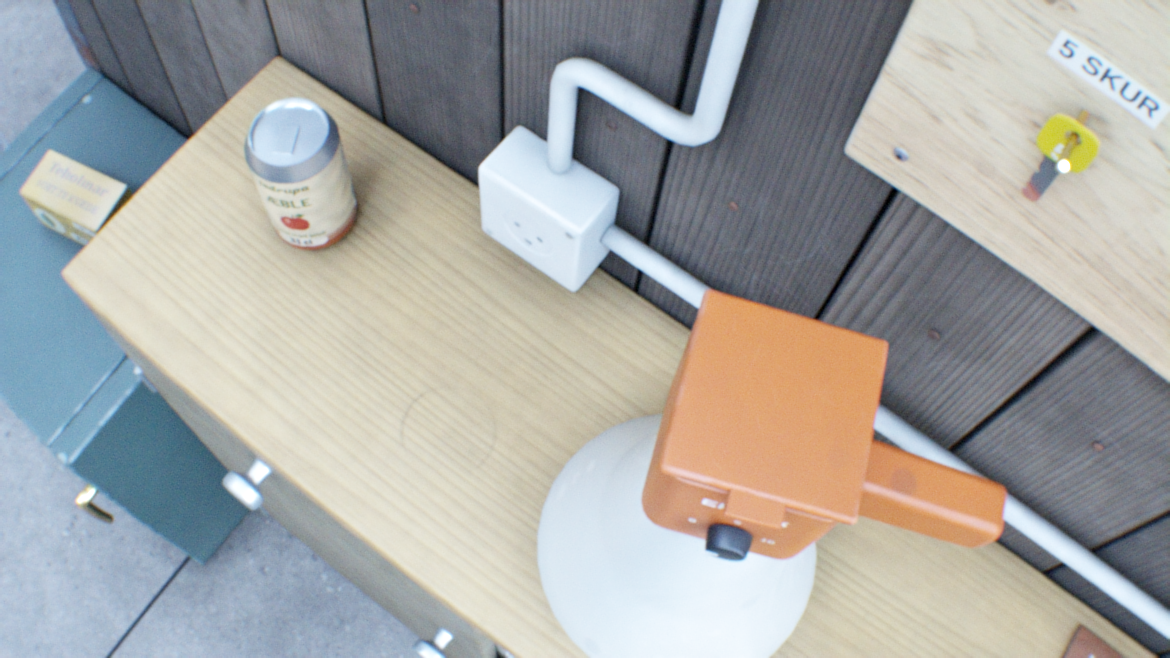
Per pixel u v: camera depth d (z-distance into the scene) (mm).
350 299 731
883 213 530
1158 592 596
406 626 1357
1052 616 660
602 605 603
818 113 479
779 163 529
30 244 1110
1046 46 341
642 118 541
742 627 592
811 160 510
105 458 1071
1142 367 457
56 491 1526
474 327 727
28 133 1174
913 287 538
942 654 647
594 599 607
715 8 467
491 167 651
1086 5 315
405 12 650
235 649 1449
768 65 475
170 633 1450
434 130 759
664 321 737
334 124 669
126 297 721
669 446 403
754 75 487
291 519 1102
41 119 1184
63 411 1030
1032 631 655
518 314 733
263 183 657
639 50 529
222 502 1427
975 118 393
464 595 650
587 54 561
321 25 740
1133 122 338
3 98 1838
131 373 1053
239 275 734
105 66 1201
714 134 521
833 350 424
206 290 727
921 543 679
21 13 1933
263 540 1522
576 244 648
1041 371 534
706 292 432
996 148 398
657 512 459
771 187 550
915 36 381
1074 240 406
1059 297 439
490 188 662
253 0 777
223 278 732
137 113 1192
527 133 663
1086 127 356
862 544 677
